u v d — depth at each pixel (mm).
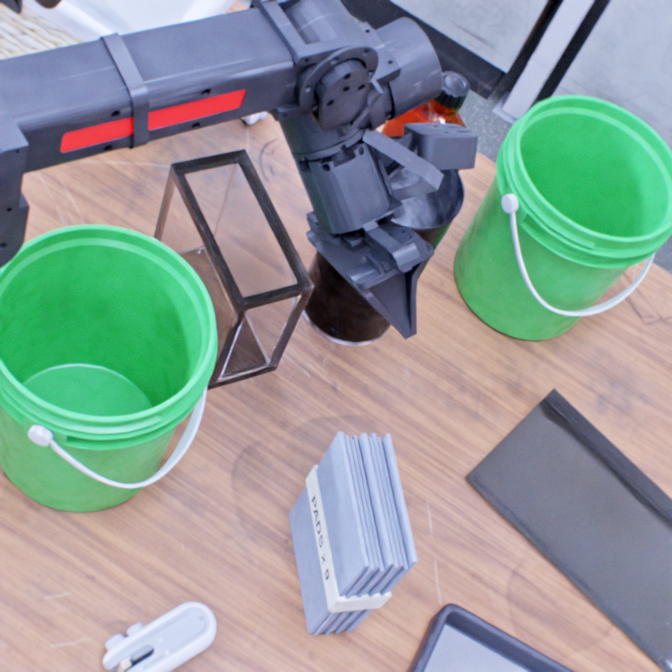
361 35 754
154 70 687
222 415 1091
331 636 1011
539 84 2526
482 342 1212
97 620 965
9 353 979
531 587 1084
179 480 1047
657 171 1146
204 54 706
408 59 822
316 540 973
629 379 1237
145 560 1002
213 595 1002
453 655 1023
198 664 969
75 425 844
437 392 1166
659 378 1249
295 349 1148
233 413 1095
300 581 1024
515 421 1173
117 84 672
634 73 2394
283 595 1018
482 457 1142
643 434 1206
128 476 959
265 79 725
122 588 984
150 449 931
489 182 1328
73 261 941
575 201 1245
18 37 1169
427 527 1088
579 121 1162
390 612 1036
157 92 681
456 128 887
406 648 1023
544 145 1185
